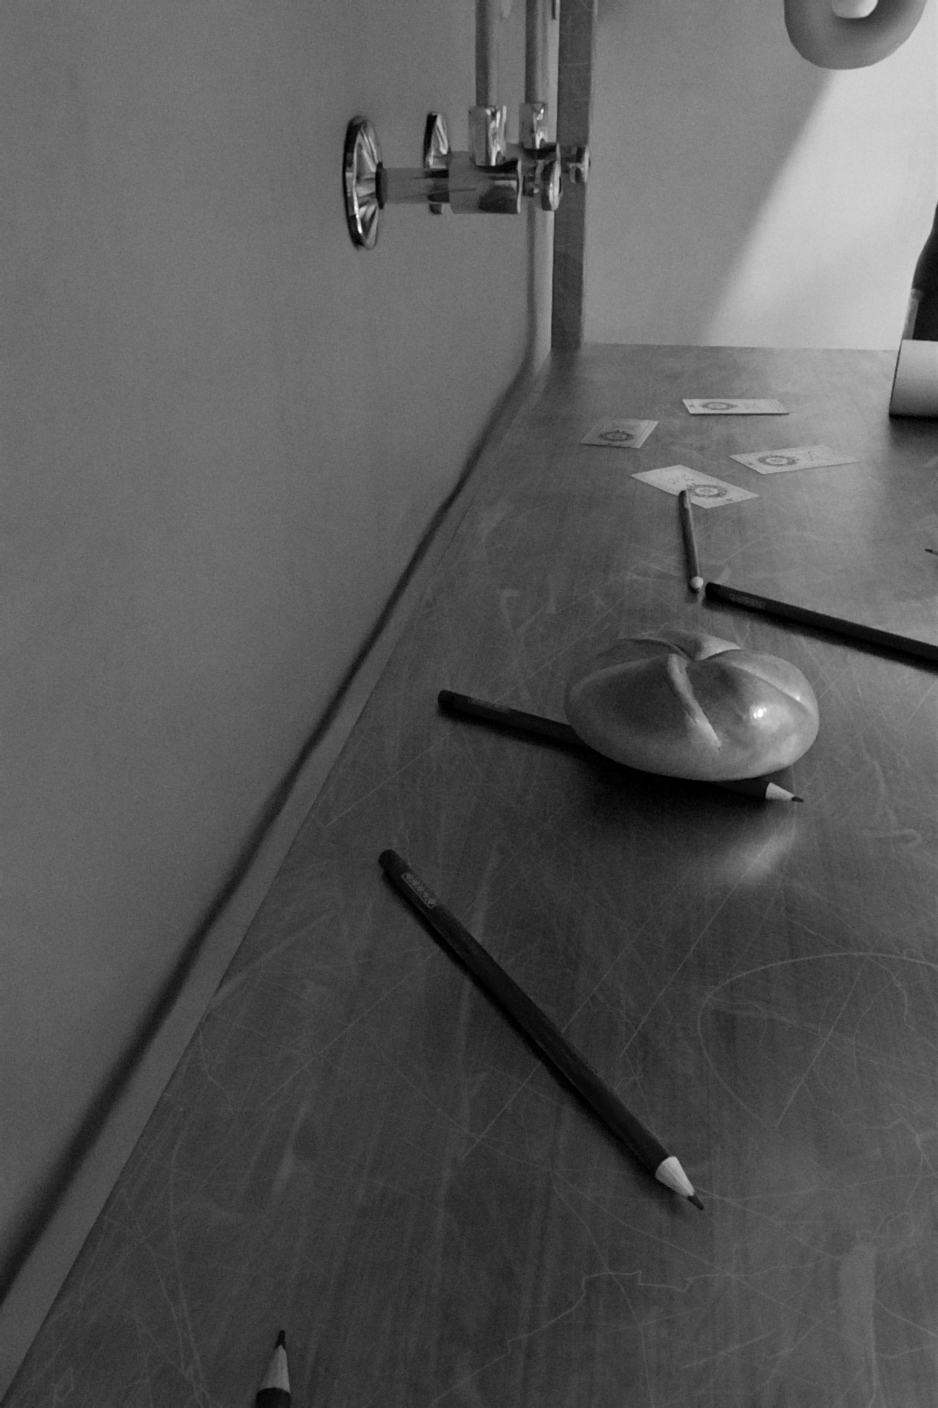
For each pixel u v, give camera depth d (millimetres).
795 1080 318
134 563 327
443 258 737
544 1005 345
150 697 345
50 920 295
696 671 442
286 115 424
